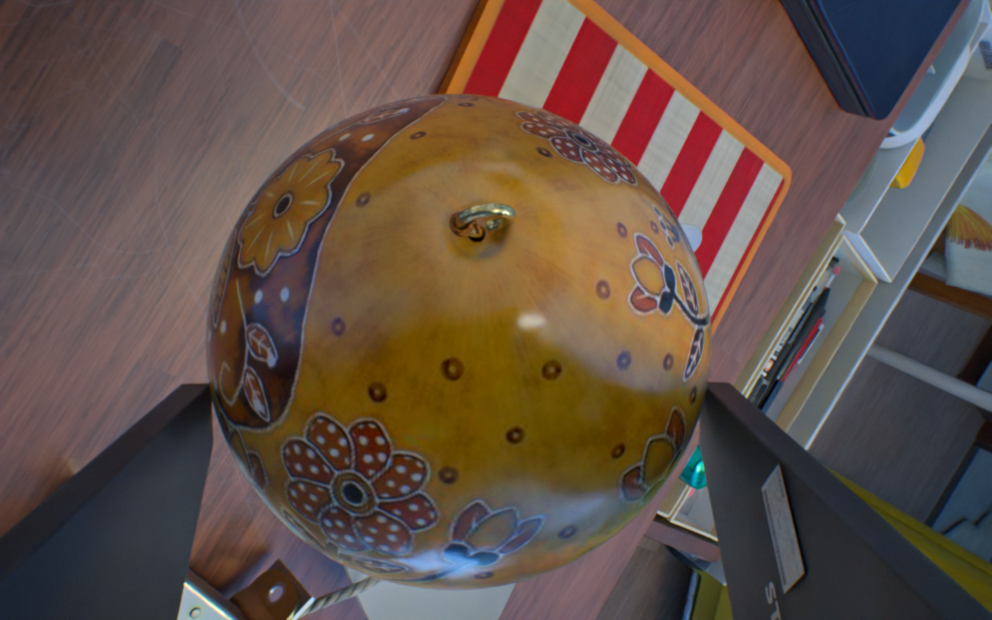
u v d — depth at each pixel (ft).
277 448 0.388
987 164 4.192
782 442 0.379
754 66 1.227
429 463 0.361
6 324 0.715
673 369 0.400
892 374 8.749
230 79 0.755
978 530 12.681
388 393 0.353
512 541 0.387
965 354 9.872
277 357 0.378
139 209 0.747
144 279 0.773
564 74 0.985
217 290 0.426
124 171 0.727
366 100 0.848
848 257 2.288
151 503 0.375
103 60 0.686
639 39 1.059
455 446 0.357
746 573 0.401
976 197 4.806
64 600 0.296
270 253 0.392
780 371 2.359
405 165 0.366
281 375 0.377
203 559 0.933
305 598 0.931
